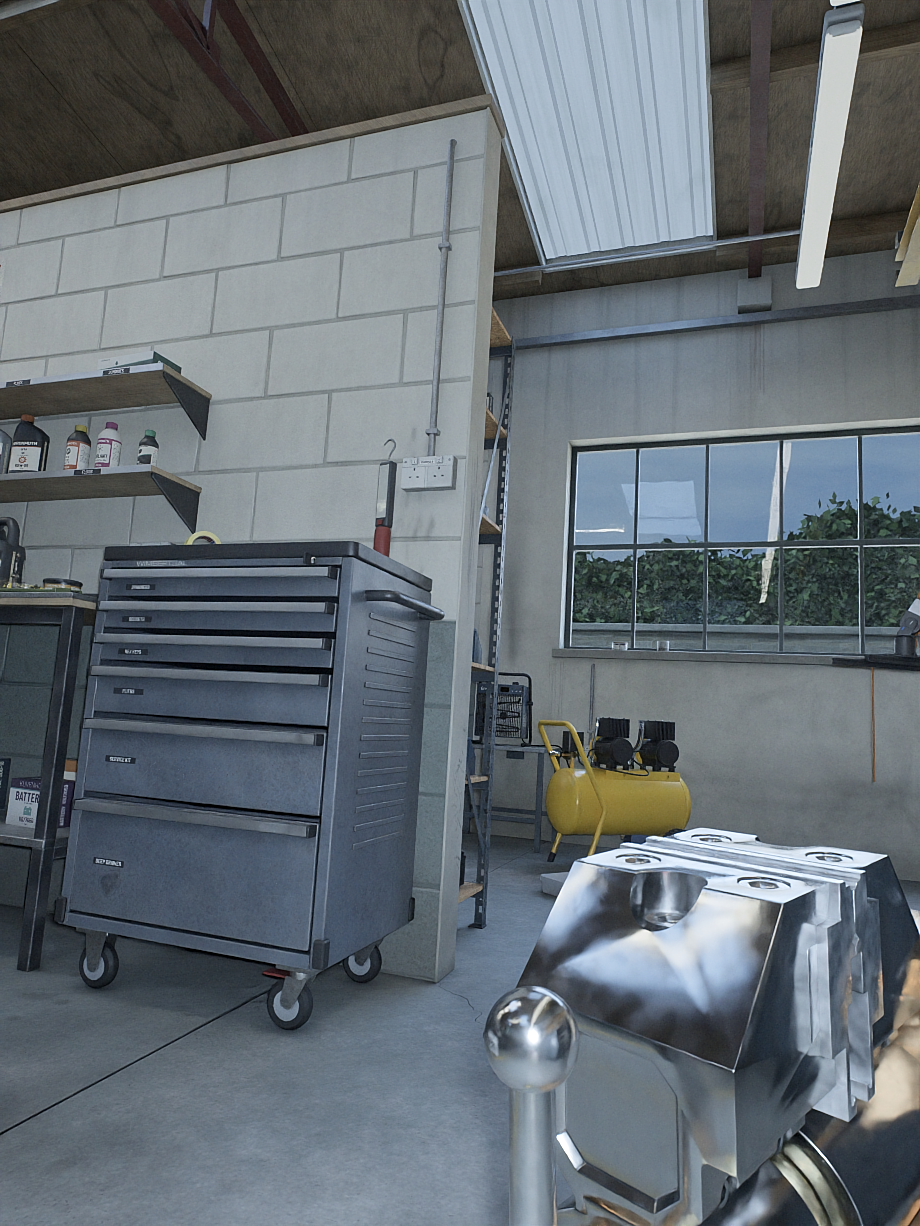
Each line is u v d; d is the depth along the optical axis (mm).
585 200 4362
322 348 2353
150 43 3693
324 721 1622
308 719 1635
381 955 2007
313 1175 1110
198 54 3145
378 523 2005
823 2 3184
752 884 567
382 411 2250
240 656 1714
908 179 3897
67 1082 1335
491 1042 446
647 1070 498
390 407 2243
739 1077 456
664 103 3747
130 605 1796
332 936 1587
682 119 3813
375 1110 1302
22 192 4679
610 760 3696
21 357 2772
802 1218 546
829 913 558
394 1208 1046
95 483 2374
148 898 1698
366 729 1723
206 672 1701
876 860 629
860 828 3947
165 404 2521
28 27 3690
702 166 4063
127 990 1775
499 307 5064
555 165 4145
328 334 2353
